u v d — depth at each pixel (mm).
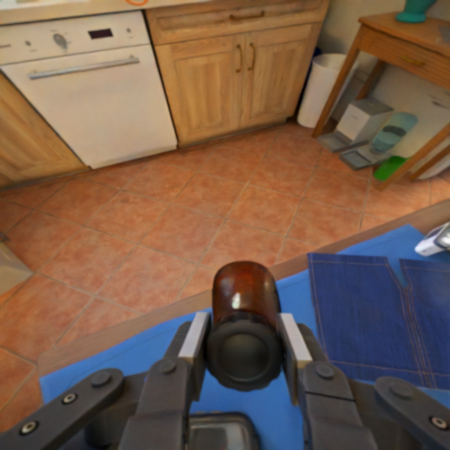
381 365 308
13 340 976
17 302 1065
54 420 56
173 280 1123
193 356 80
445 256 400
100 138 1305
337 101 1640
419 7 980
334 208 1370
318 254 402
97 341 329
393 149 1577
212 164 1590
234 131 1747
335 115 1868
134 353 318
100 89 1083
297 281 376
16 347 961
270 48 1232
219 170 1556
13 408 848
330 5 1505
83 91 1064
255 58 1245
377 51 1095
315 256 400
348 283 371
